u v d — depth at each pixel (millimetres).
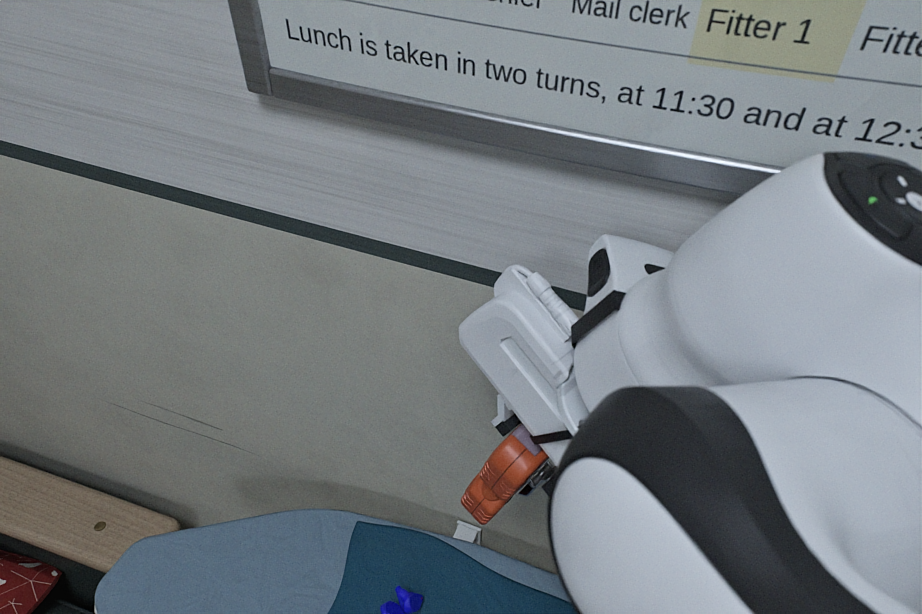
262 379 812
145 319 822
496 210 542
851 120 404
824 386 275
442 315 637
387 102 500
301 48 507
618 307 366
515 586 745
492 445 729
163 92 596
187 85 581
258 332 758
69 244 782
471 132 489
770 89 408
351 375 745
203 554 769
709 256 304
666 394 243
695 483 215
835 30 380
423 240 589
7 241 822
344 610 724
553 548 265
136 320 830
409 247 600
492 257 573
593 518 235
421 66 479
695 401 241
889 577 232
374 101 504
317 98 521
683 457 221
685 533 212
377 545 775
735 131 429
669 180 457
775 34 391
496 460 496
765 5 384
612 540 228
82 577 1108
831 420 250
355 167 568
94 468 1140
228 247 689
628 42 420
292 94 527
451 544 779
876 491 235
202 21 538
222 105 581
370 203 586
